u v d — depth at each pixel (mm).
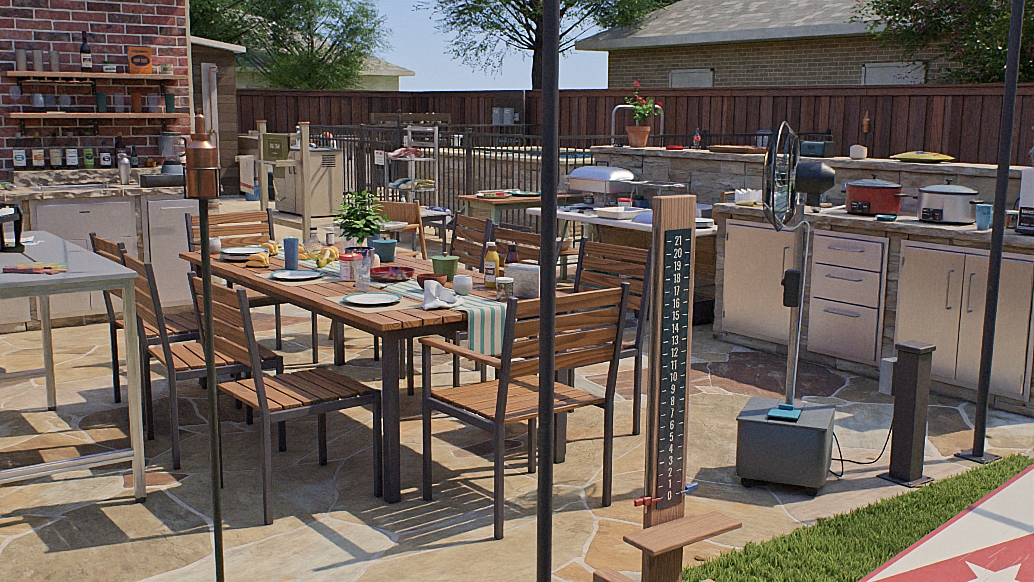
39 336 7042
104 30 7825
